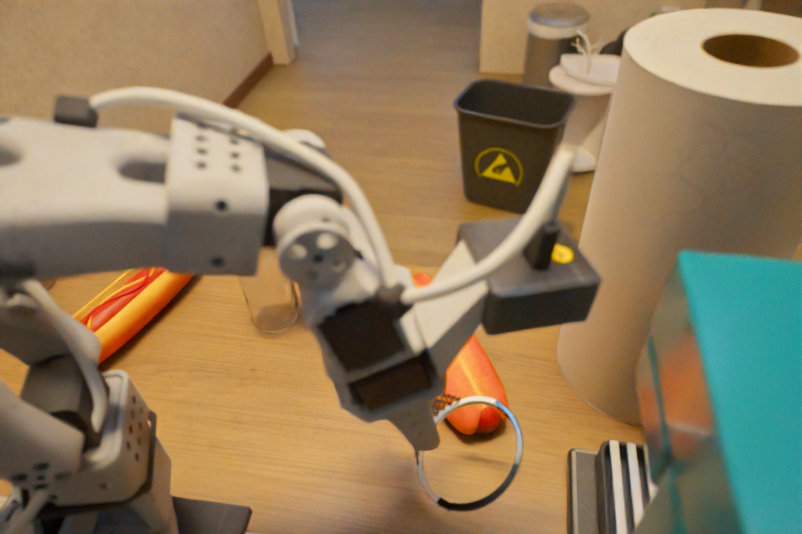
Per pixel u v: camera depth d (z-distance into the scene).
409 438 0.269
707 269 0.165
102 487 0.238
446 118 2.564
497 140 1.835
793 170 0.239
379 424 0.385
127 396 0.256
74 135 0.178
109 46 1.879
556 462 0.359
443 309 0.214
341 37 3.357
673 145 0.251
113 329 0.425
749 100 0.223
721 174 0.246
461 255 0.215
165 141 0.190
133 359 0.437
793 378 0.136
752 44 0.274
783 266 0.165
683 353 0.157
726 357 0.142
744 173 0.242
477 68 2.948
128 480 0.243
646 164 0.266
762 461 0.121
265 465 0.367
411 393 0.242
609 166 0.294
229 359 0.433
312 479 0.358
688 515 0.141
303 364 0.426
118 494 0.243
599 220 0.315
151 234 0.165
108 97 0.183
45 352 0.237
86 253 0.159
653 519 0.168
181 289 0.493
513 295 0.192
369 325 0.199
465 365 0.380
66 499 0.236
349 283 0.189
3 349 0.231
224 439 0.382
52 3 1.637
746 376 0.137
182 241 0.168
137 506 0.264
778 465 0.120
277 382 0.415
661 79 0.242
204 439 0.383
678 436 0.154
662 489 0.163
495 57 2.841
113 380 0.261
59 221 0.152
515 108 1.986
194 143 0.177
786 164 0.237
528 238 0.170
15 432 0.194
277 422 0.390
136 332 0.447
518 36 2.750
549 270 0.200
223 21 2.567
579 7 2.425
